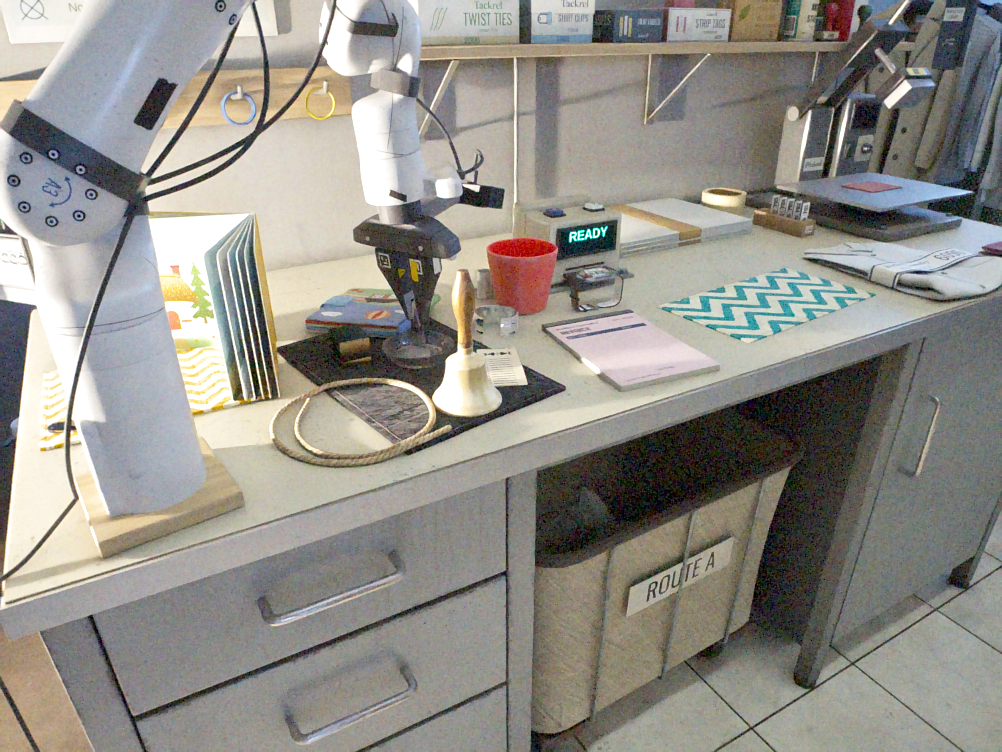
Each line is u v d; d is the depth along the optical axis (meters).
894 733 1.417
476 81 1.324
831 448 1.308
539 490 1.630
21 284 1.777
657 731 1.432
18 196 0.461
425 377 0.872
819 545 1.389
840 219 1.503
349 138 1.250
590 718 1.281
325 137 1.229
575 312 1.077
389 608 0.783
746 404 1.474
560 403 0.819
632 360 0.903
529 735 1.034
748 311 1.071
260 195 1.214
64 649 0.606
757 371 0.898
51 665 1.583
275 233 1.254
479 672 0.911
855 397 1.236
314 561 0.704
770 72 1.679
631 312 1.053
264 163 1.196
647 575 1.185
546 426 0.772
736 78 1.634
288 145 1.203
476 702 0.935
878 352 1.020
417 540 0.762
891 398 1.174
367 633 0.782
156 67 0.463
